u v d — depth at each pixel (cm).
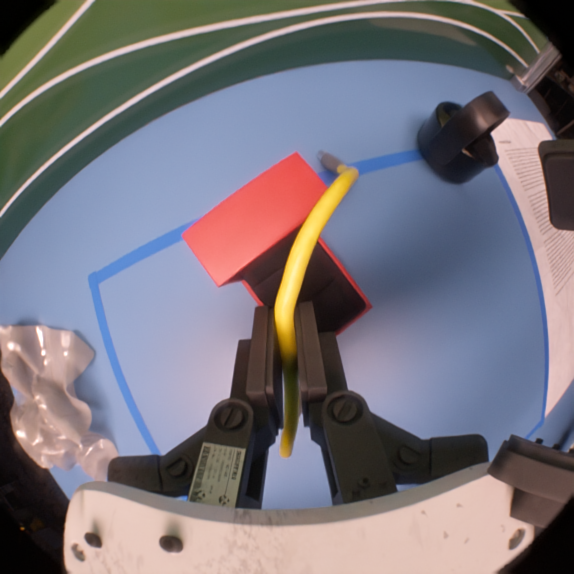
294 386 9.8
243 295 18.2
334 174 18.5
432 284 17.4
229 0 9.0
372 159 18.4
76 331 18.9
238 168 19.0
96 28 5.8
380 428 5.3
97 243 19.3
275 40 15.1
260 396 6.1
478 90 18.6
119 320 18.6
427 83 18.9
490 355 16.5
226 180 18.9
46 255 19.9
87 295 19.0
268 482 16.9
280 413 7.4
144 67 12.9
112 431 17.9
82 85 10.5
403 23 12.7
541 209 16.9
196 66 15.6
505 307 16.7
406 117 18.6
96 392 18.3
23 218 19.2
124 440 17.8
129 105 16.3
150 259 18.8
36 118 9.6
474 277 17.2
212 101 19.8
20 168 12.8
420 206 17.9
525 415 15.3
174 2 7.3
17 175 13.1
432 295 17.4
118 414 18.0
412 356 17.1
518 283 16.8
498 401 16.0
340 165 14.4
